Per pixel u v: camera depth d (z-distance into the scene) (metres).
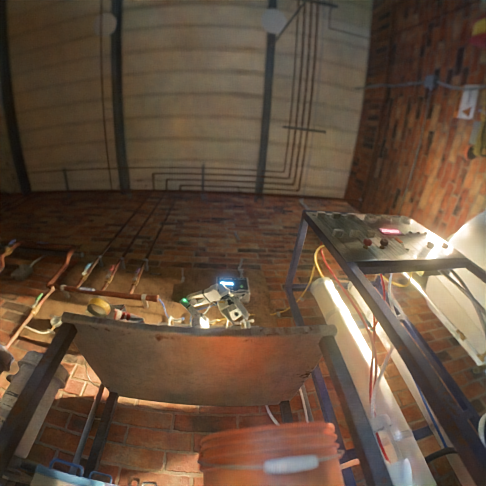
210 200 2.878
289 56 2.324
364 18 1.957
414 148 1.727
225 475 0.263
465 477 0.289
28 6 1.841
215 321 1.084
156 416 0.691
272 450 0.271
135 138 2.863
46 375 0.361
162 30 2.175
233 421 0.688
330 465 0.254
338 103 2.543
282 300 1.315
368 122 2.441
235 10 2.051
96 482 0.331
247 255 1.765
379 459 0.228
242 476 0.250
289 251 1.829
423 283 1.386
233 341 0.496
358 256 0.705
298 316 1.088
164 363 0.558
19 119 2.617
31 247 1.632
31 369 0.522
